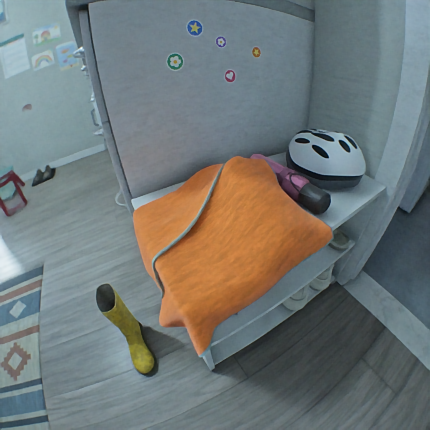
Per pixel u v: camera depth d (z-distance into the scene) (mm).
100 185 1536
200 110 435
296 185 379
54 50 1371
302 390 462
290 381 489
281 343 588
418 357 425
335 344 553
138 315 698
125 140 392
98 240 1030
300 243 305
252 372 527
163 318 300
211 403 463
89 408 426
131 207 505
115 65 299
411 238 859
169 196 427
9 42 1023
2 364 465
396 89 331
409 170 416
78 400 440
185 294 259
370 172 497
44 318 664
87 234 1074
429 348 428
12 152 1680
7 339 555
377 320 582
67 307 714
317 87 532
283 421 400
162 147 442
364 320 595
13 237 1097
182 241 336
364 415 352
